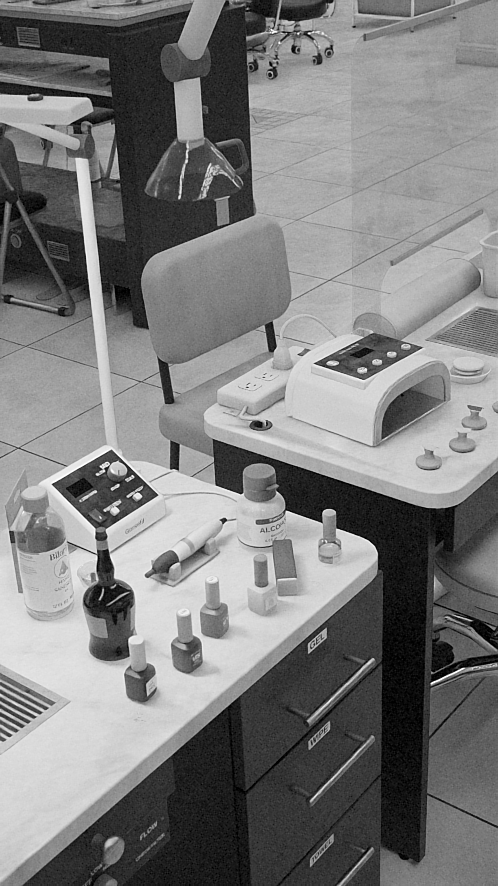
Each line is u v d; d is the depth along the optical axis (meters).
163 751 1.348
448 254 4.906
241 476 2.031
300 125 6.861
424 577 1.870
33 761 1.326
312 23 9.331
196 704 1.397
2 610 1.575
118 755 1.328
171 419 2.657
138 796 1.344
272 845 1.624
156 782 1.365
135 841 1.373
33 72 4.334
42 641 1.513
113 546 1.682
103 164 6.321
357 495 1.887
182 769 1.593
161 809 1.399
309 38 8.273
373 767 1.817
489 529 2.234
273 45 8.710
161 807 1.398
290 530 1.714
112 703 1.405
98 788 1.286
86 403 3.851
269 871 1.636
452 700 2.538
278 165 6.160
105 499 1.702
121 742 1.346
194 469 3.447
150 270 2.549
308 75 8.026
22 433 3.689
